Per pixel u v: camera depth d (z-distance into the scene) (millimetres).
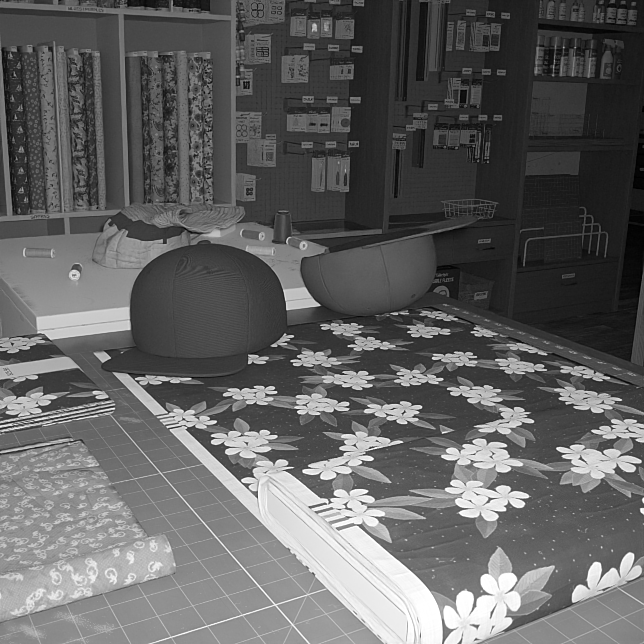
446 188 4586
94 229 3415
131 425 868
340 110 3984
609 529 587
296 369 1048
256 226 1902
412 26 4216
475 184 4682
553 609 555
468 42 4416
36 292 1272
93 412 884
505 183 4472
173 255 1033
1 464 759
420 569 528
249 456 801
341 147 4187
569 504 615
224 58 3269
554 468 671
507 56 4343
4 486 718
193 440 834
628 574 588
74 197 3072
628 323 4753
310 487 636
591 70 4507
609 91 4847
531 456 695
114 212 3141
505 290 4573
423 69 4169
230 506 708
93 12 2920
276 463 788
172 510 699
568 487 641
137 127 3096
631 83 4616
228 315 1009
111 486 724
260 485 673
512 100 4351
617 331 4588
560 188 4929
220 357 1016
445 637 505
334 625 555
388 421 893
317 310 1328
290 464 787
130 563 586
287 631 547
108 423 871
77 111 2975
